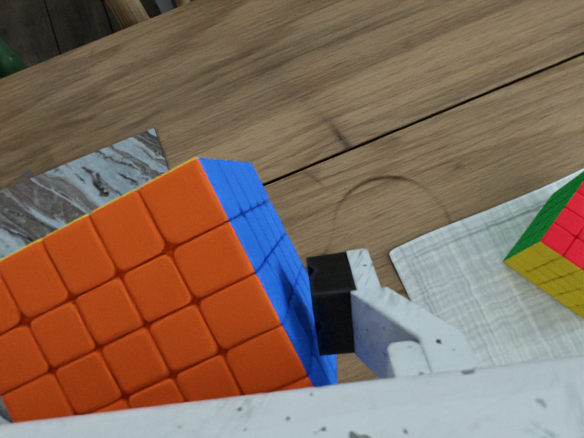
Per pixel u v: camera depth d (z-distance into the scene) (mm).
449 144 351
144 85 390
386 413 63
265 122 370
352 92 370
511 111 353
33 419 100
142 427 66
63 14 1356
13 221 366
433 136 354
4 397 101
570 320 309
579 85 354
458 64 368
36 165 379
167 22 404
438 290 322
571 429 58
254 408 67
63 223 361
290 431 62
